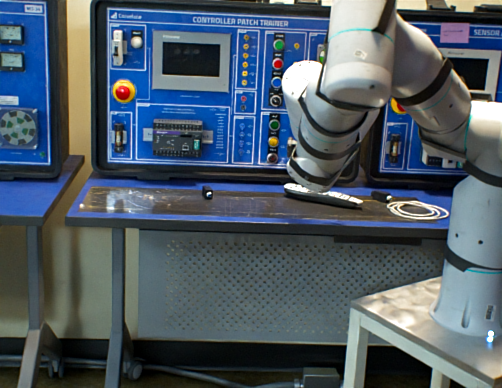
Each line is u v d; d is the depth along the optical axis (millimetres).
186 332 2051
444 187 2219
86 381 2540
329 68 1131
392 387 2595
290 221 1849
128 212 1857
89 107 2393
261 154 2150
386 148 2158
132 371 2530
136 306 2583
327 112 1224
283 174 2171
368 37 1115
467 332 1452
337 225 1841
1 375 2555
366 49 1109
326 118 1242
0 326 2584
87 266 2537
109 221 1816
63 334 2601
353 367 1598
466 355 1374
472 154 1406
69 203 2476
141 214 1847
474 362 1351
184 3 2008
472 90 2119
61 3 2025
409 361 2675
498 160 1372
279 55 2076
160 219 1820
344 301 2044
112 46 2053
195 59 2069
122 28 2043
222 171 2162
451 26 2074
